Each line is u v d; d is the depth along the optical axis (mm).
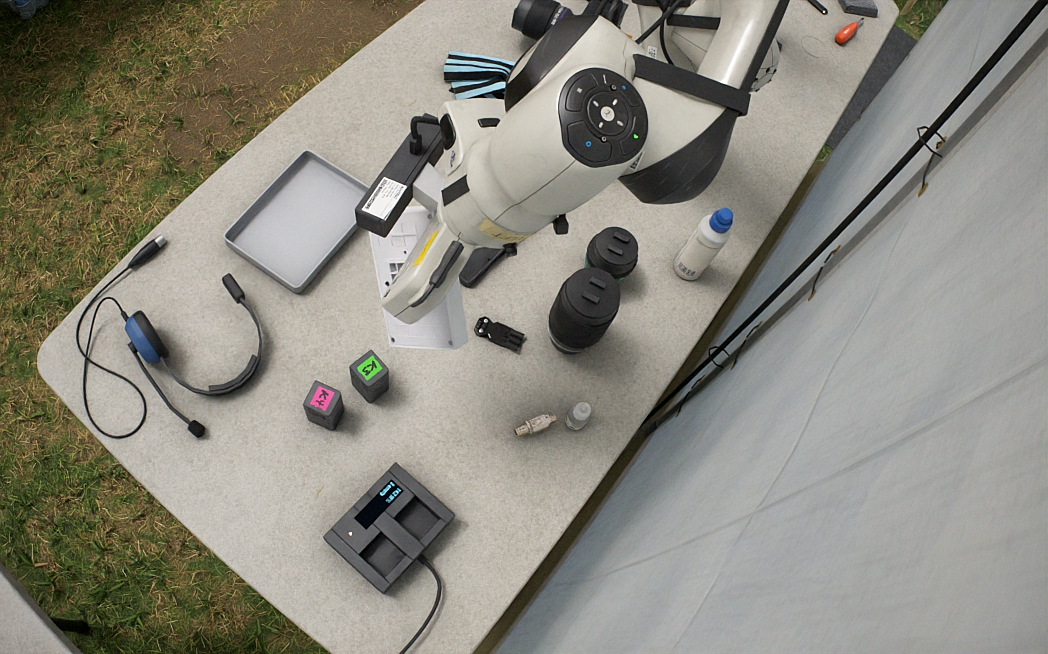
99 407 985
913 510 367
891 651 295
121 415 987
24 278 1791
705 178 602
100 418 979
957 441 365
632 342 1146
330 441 1021
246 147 1189
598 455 1068
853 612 358
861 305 767
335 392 975
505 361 1105
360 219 650
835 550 430
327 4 2306
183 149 2016
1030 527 257
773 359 1028
